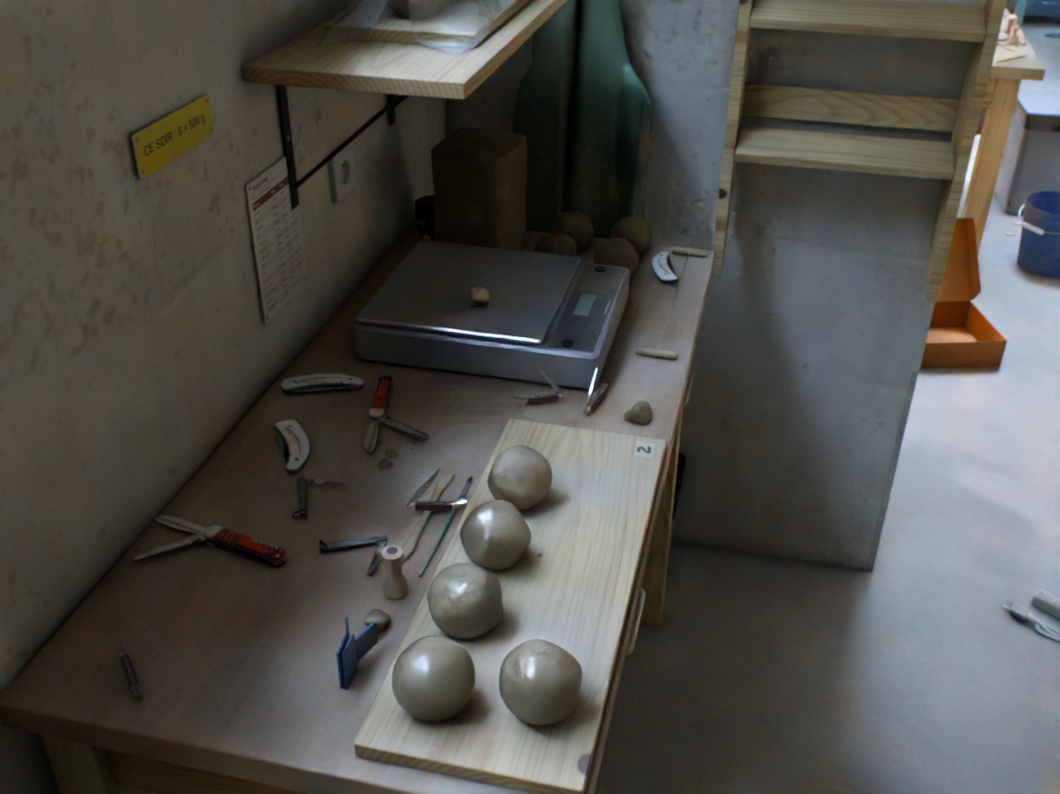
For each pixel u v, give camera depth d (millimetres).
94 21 1078
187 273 1311
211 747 1011
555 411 1525
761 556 2636
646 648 2364
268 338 1561
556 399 1540
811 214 2174
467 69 1366
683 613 2461
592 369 1548
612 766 2091
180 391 1332
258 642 1129
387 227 1979
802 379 2368
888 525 2746
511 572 1201
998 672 2312
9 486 1042
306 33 1525
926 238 2143
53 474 1108
